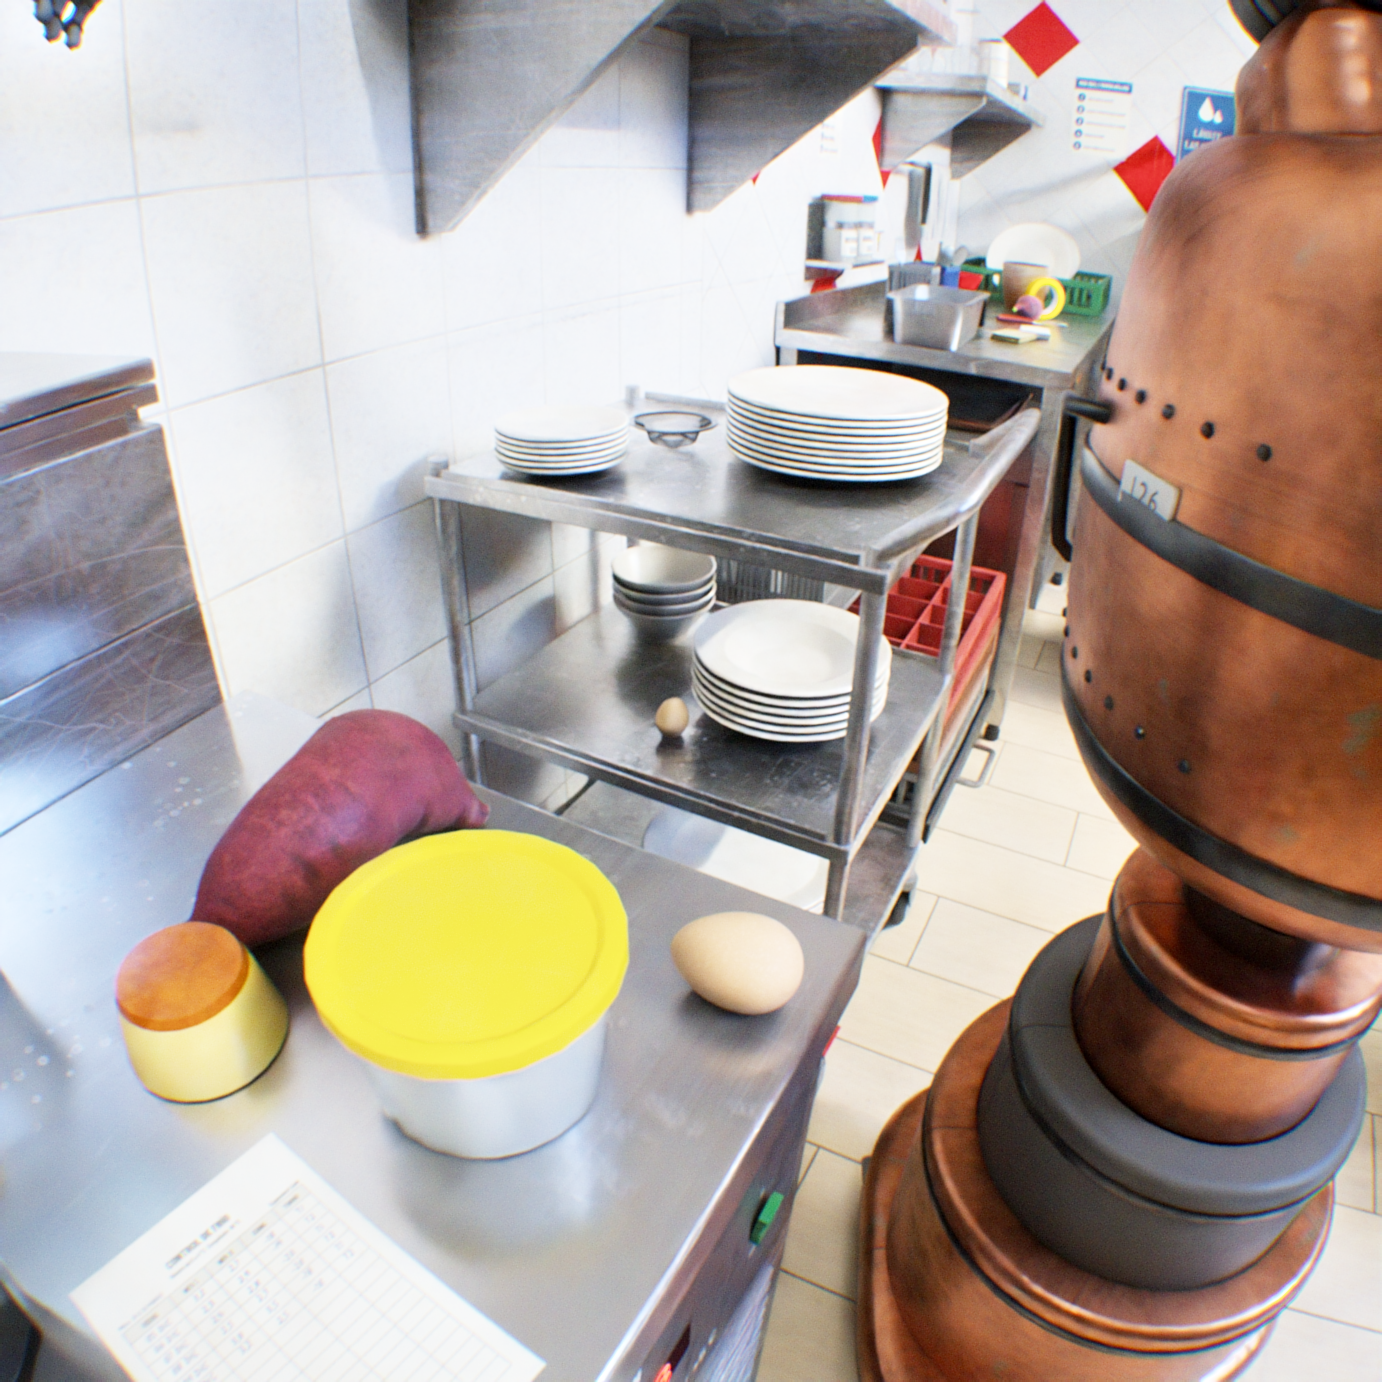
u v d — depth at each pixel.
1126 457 0.423
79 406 0.445
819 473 1.027
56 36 0.437
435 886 0.345
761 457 1.048
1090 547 0.475
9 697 0.449
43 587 0.454
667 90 1.348
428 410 1.109
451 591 1.142
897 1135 0.984
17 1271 0.251
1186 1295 0.585
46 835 0.462
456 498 1.060
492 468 1.097
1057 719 2.247
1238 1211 0.529
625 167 1.318
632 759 1.154
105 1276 0.257
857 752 0.953
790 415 1.003
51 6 0.422
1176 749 0.414
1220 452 0.355
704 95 1.396
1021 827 1.878
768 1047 0.370
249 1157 0.308
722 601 1.680
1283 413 0.323
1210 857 0.414
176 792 0.504
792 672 1.198
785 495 1.024
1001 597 2.051
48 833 0.463
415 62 0.902
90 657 0.493
